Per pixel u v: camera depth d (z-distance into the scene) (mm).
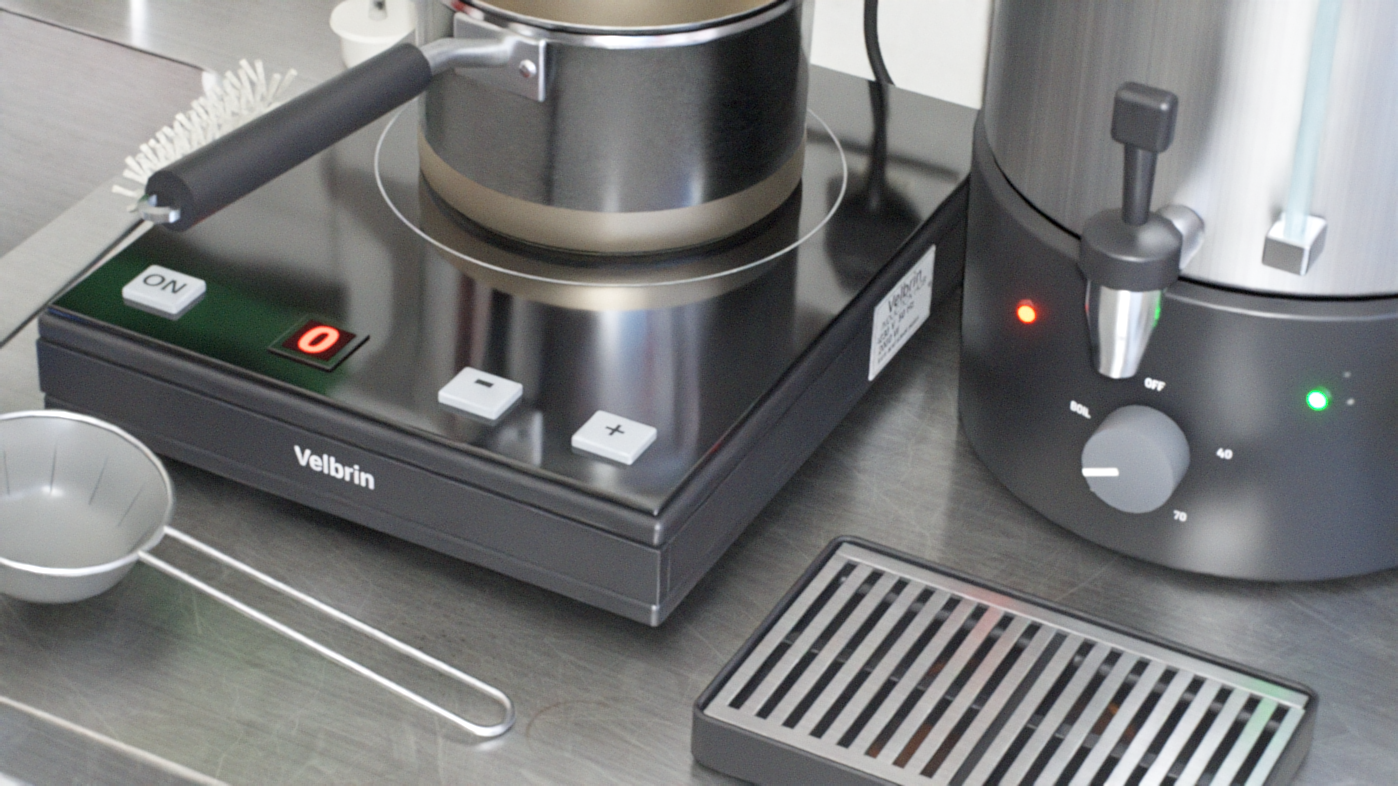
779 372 1326
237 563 1261
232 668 1255
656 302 1366
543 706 1243
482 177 1390
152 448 1353
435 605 1292
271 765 1209
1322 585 1324
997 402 1351
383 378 1311
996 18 1308
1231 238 1235
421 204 1425
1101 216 1192
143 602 1286
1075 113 1251
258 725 1227
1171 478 1269
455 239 1402
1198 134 1218
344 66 1656
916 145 1484
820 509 1355
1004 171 1309
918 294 1431
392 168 1449
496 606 1293
